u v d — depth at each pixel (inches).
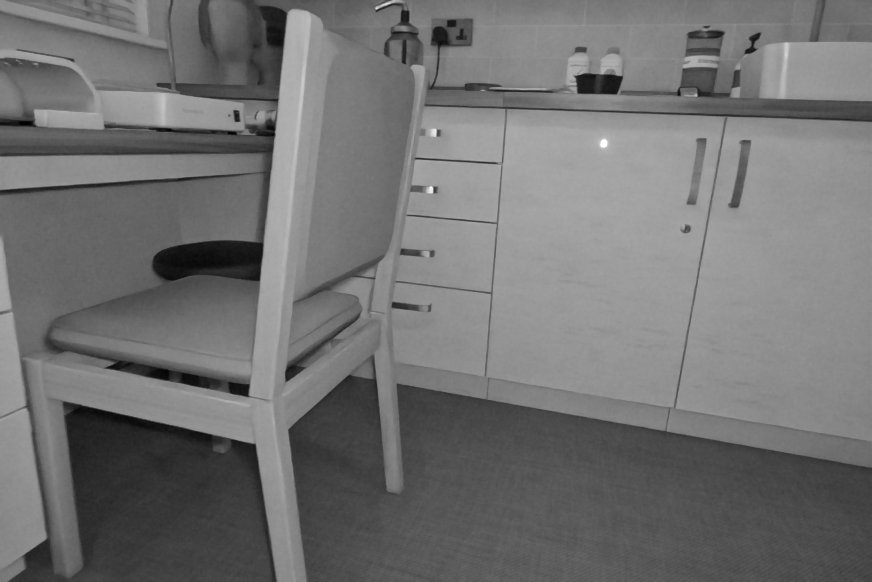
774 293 52.58
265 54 74.49
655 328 56.51
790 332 52.96
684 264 54.29
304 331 35.42
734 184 50.37
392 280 43.66
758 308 53.28
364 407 63.14
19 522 34.43
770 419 55.32
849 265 50.26
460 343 63.16
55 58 37.29
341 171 30.32
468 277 61.05
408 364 68.63
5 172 34.27
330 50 26.21
